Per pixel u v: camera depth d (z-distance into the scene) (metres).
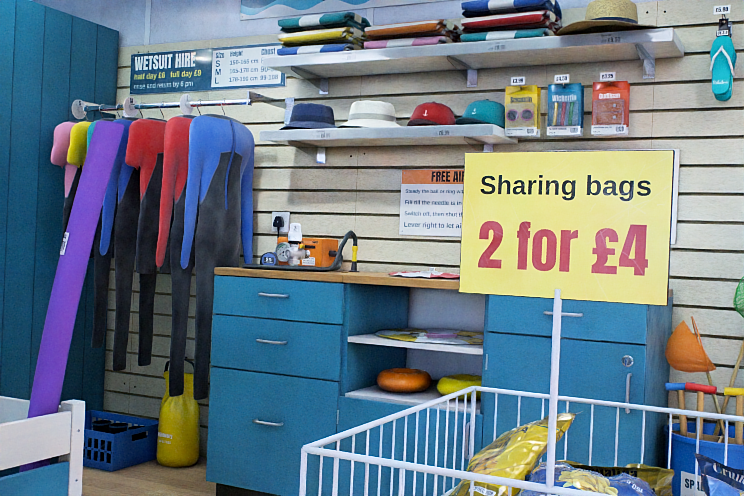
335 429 3.080
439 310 3.492
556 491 0.863
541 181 0.877
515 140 3.355
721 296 3.047
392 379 3.111
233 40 3.999
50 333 1.923
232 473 3.274
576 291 0.859
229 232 3.631
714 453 2.702
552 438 0.866
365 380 3.227
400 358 3.500
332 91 3.761
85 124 3.821
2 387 3.761
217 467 3.305
